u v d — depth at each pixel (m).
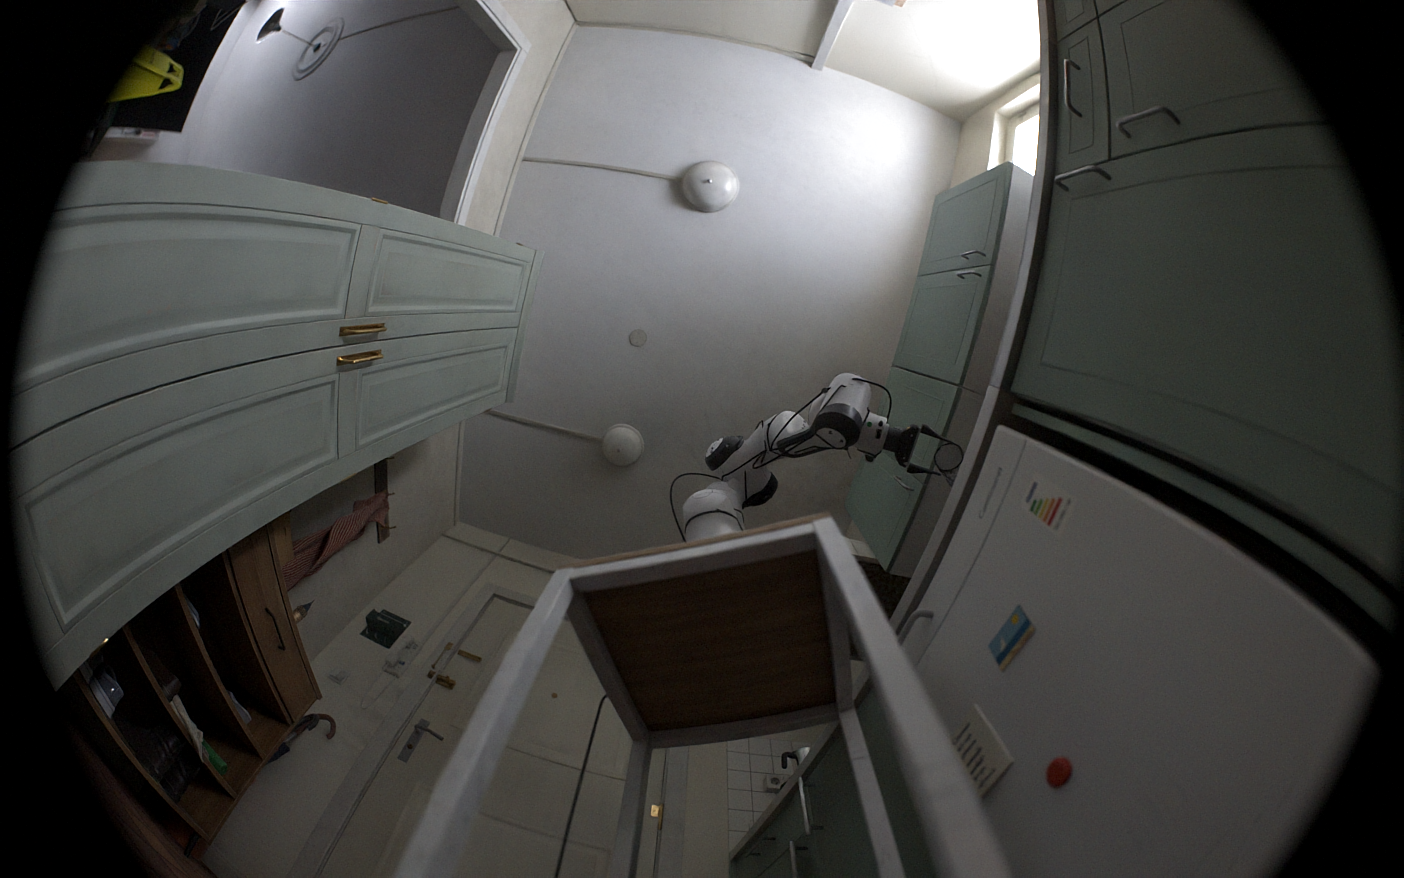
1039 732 0.359
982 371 1.207
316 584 1.276
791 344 2.341
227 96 1.342
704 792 1.388
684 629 0.618
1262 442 0.176
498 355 1.653
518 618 2.045
